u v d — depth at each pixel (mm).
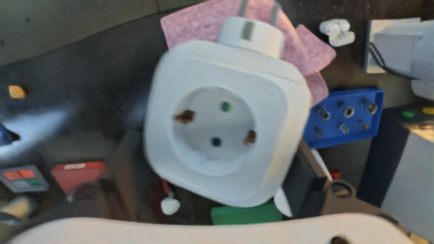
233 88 79
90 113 423
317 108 393
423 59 228
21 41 1063
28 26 1021
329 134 435
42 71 374
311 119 418
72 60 365
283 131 77
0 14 992
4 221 550
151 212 573
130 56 366
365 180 479
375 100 390
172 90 86
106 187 69
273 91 75
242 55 83
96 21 1025
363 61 358
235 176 85
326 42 347
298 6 320
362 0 304
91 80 387
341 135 435
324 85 349
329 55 316
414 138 299
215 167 92
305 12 324
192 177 90
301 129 83
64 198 578
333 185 72
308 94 83
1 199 1092
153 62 372
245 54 83
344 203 61
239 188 86
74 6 976
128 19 1031
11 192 579
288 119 77
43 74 378
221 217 568
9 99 407
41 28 1028
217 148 104
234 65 79
